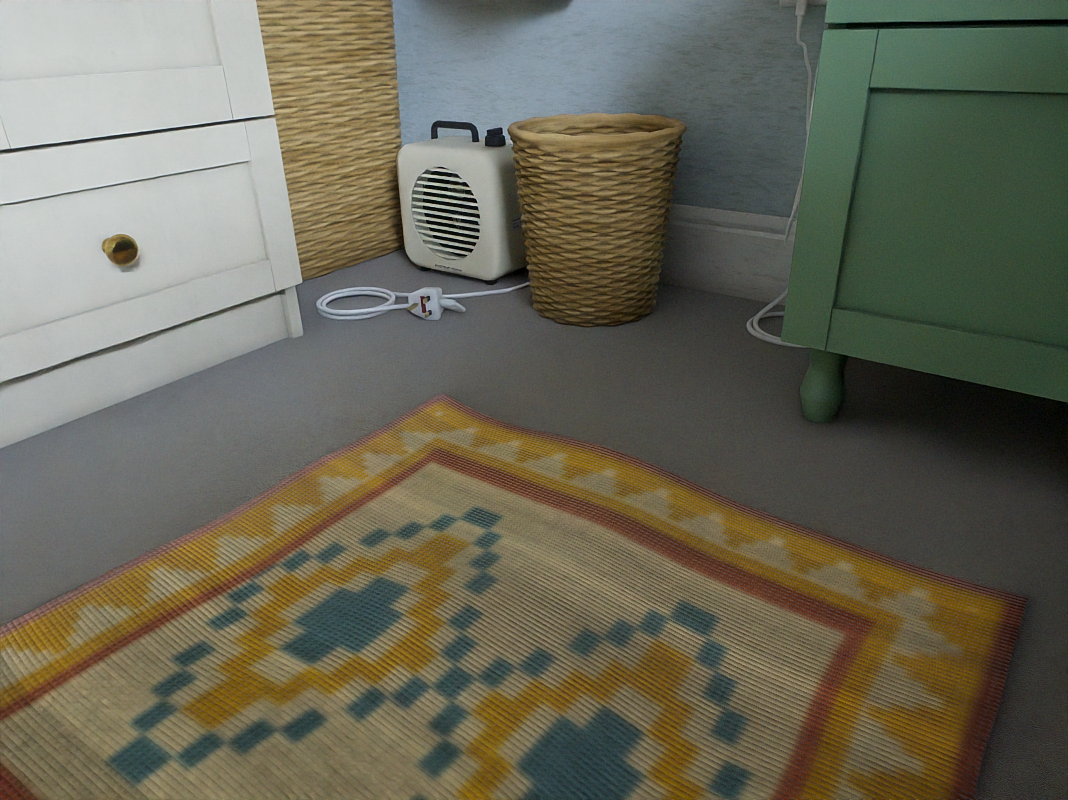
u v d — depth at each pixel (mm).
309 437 822
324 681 512
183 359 963
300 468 766
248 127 921
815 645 528
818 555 613
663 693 496
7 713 491
